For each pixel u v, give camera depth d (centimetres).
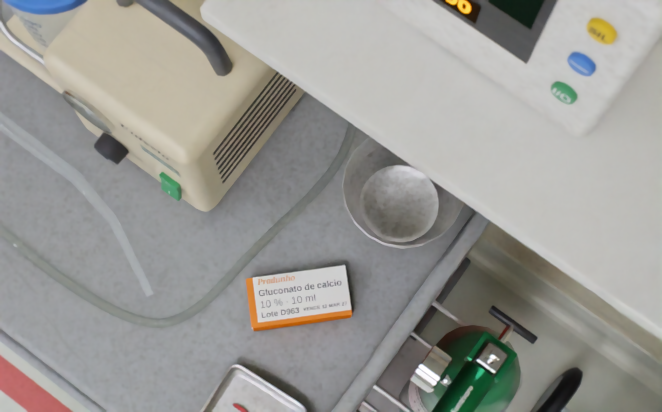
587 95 77.7
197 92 97.4
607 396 208.8
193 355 111.7
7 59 119.2
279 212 115.4
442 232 108.1
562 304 208.7
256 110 104.1
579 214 83.2
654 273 82.1
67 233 114.7
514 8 73.9
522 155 84.2
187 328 112.4
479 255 214.3
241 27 86.5
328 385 111.1
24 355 119.0
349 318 112.8
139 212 115.3
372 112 85.0
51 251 114.2
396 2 84.5
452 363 127.8
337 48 86.2
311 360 111.7
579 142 84.5
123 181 116.1
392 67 85.9
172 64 98.0
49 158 116.6
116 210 115.3
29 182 115.9
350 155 117.0
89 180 116.1
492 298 213.1
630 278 82.0
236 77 97.8
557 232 82.8
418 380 120.1
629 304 81.5
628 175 83.9
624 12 66.6
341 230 115.0
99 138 108.3
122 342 112.0
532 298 212.9
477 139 84.5
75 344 111.9
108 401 110.6
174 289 113.3
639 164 84.1
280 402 110.4
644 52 69.2
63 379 118.5
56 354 111.6
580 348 210.9
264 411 110.2
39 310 112.7
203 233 114.8
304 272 111.6
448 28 82.7
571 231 82.8
